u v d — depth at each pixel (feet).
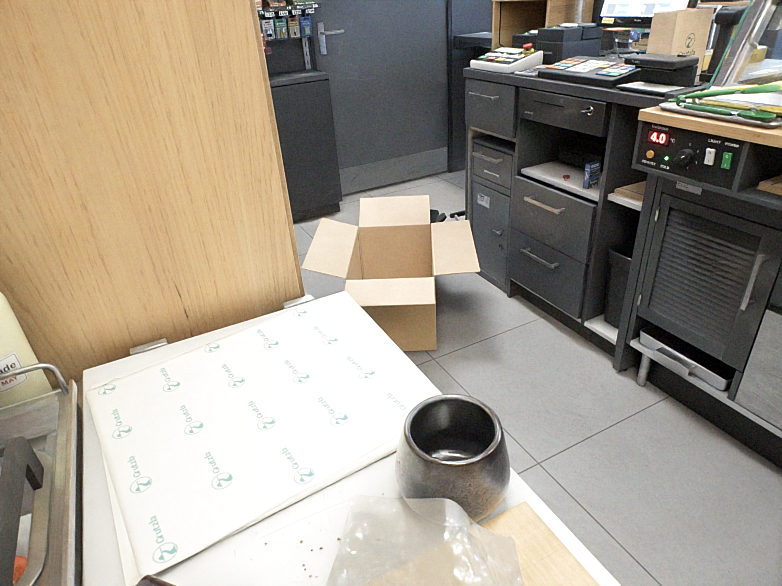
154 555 1.209
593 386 6.058
